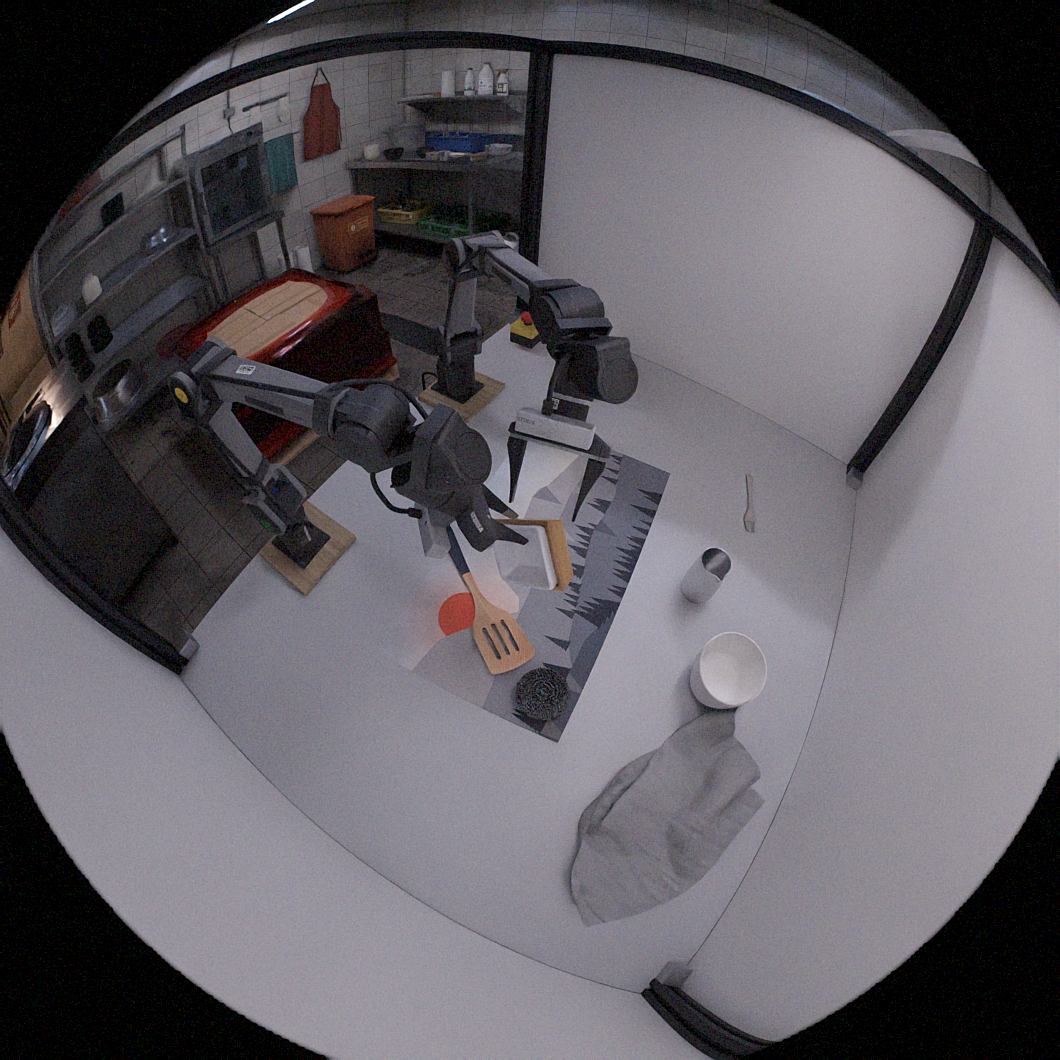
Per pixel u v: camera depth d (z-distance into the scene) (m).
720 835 0.559
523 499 0.890
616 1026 0.250
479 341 0.917
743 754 0.606
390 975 0.229
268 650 0.687
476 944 0.416
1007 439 0.353
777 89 0.433
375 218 3.218
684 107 0.596
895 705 0.440
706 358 1.066
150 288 1.822
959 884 0.112
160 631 1.400
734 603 0.791
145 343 2.017
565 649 0.731
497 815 0.579
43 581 0.301
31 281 0.707
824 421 0.981
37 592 0.266
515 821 0.575
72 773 0.138
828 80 1.030
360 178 2.784
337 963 0.203
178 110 0.172
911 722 0.383
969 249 0.417
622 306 1.087
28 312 2.098
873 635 0.602
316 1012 0.110
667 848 0.549
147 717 0.368
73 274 1.132
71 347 1.335
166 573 1.546
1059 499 0.209
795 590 0.810
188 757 0.385
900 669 0.473
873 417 0.879
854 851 0.328
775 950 0.297
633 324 1.111
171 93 0.671
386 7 1.359
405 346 2.404
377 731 0.636
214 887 0.191
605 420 1.026
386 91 2.264
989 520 0.372
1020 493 0.304
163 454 1.916
